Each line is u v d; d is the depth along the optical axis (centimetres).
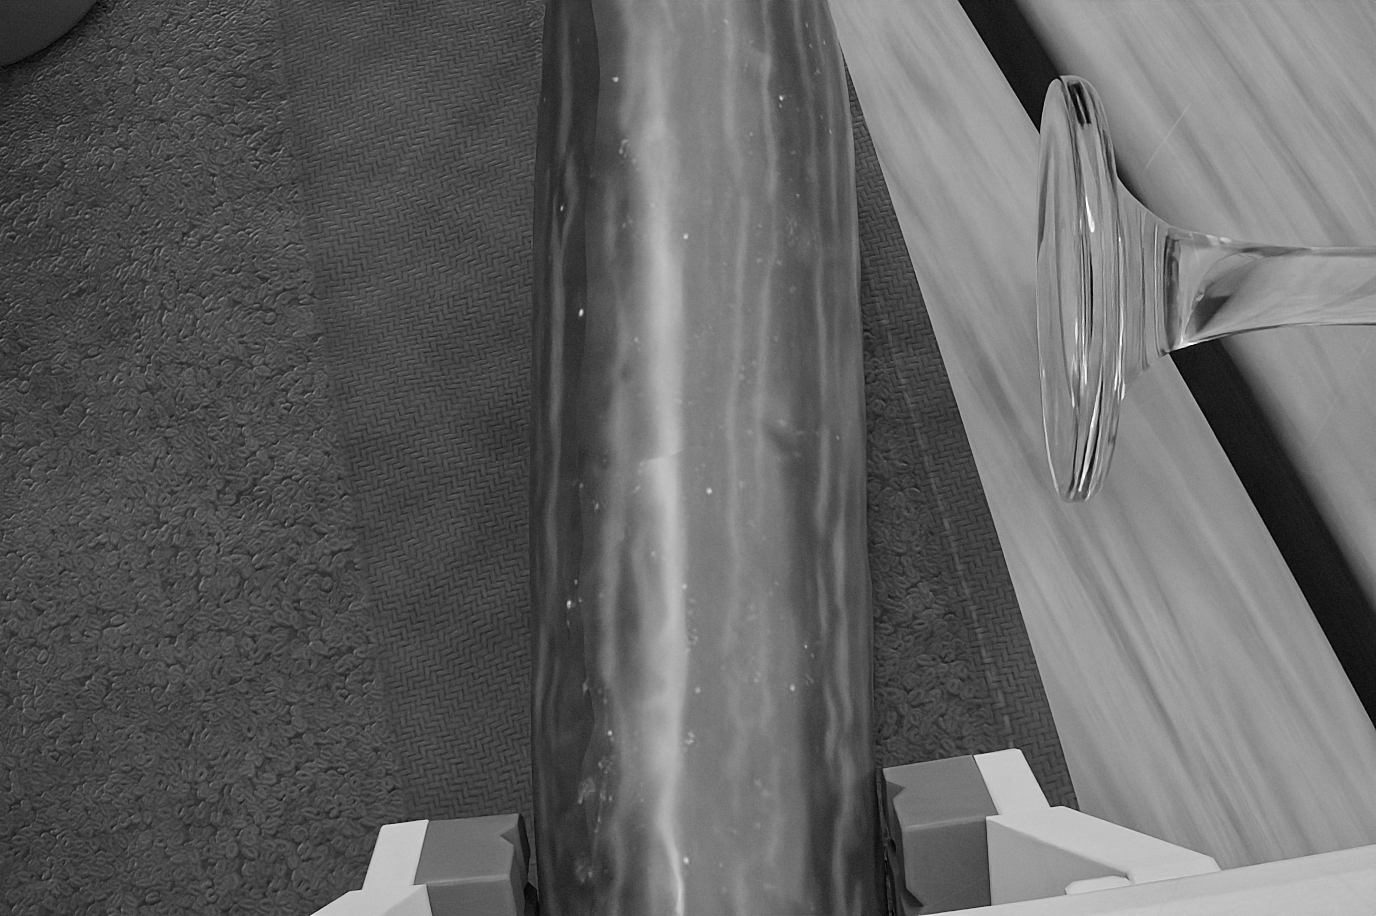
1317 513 21.6
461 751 20.7
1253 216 22.6
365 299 22.9
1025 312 22.5
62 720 21.3
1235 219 22.7
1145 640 20.8
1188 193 22.9
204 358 22.9
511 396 22.2
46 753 21.1
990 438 21.9
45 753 21.1
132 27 25.0
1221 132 23.1
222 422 22.5
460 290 22.8
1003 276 22.7
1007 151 23.3
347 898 16.2
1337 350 21.9
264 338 22.9
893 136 23.6
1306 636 20.7
